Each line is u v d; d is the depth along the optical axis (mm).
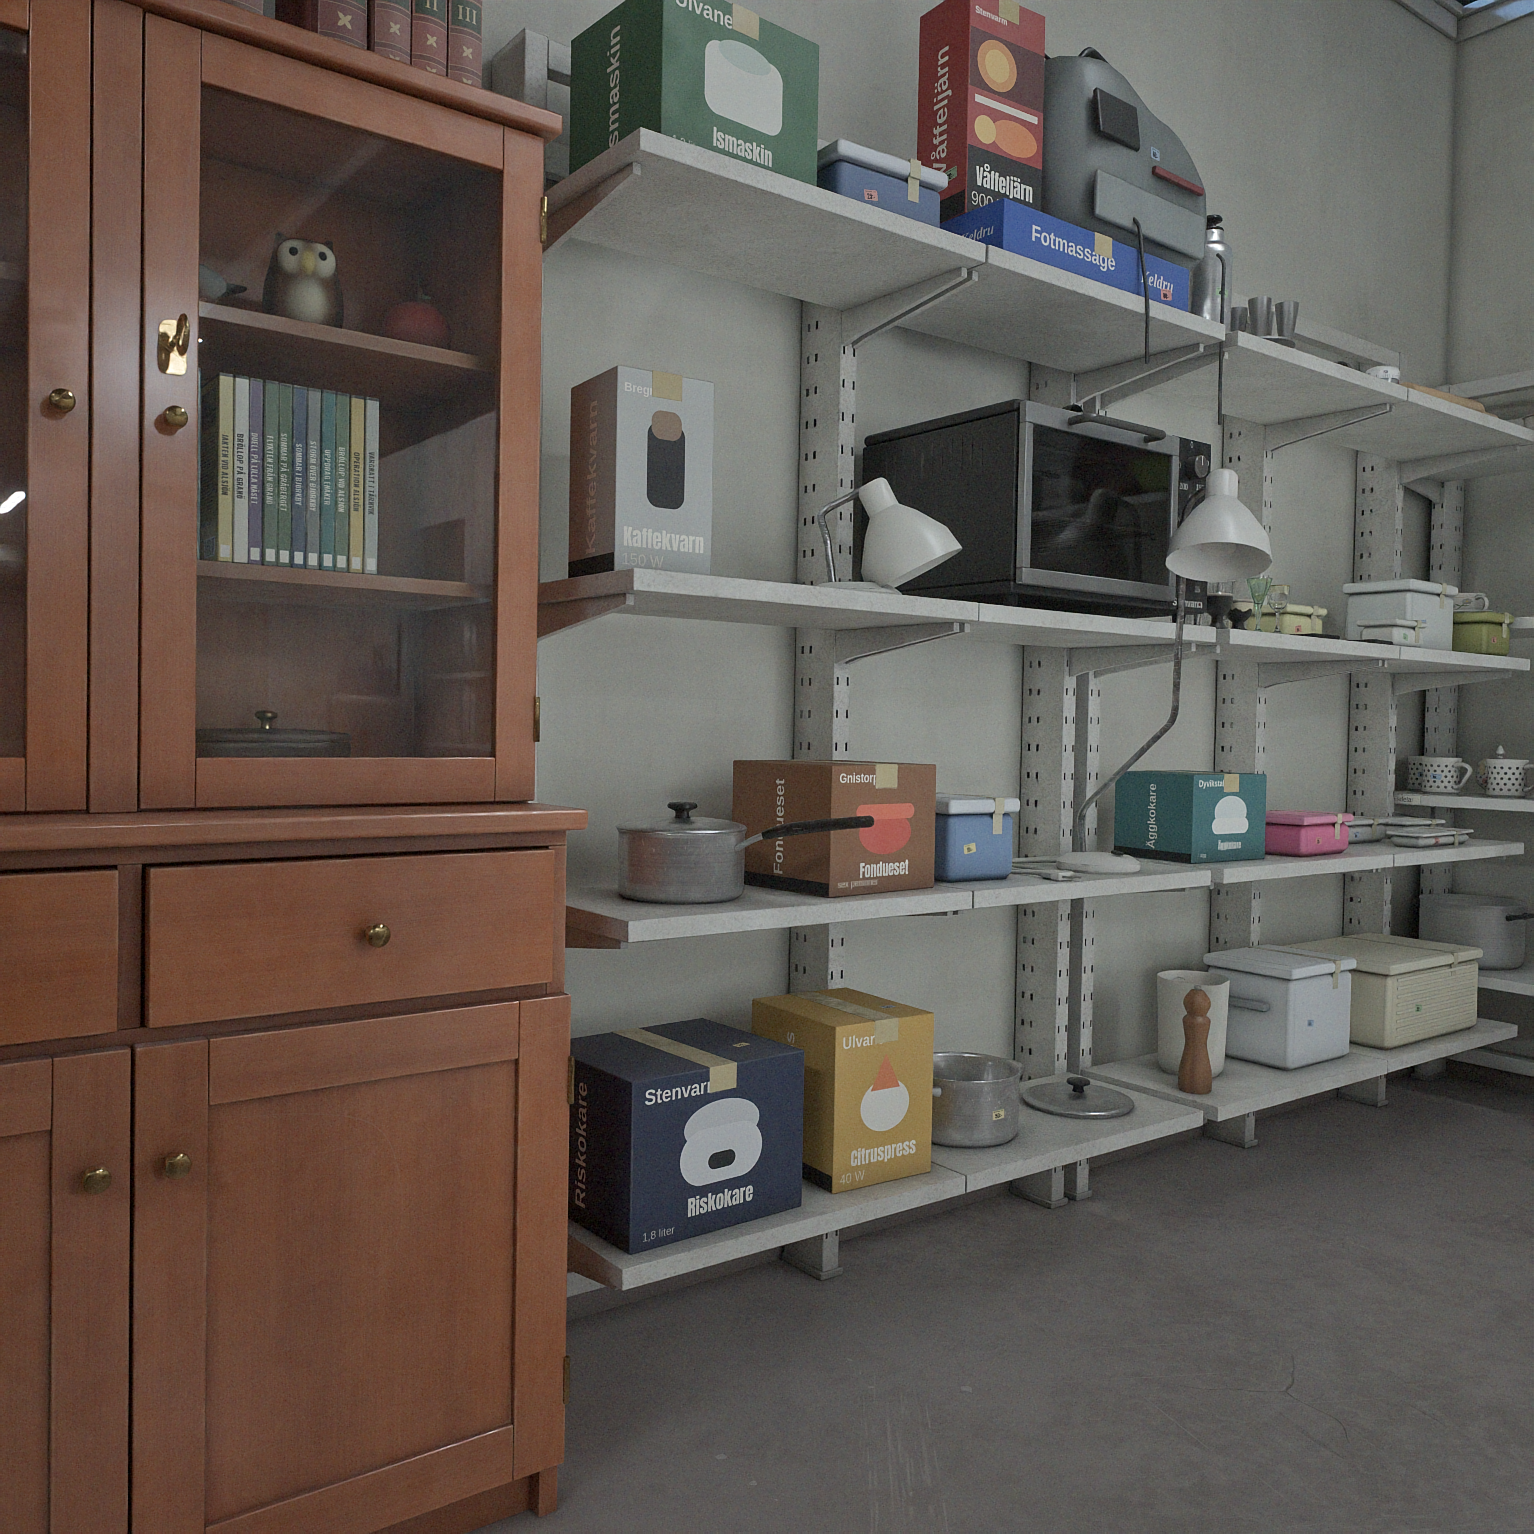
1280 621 2438
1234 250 2724
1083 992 2351
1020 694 2371
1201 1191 2416
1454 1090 3141
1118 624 1938
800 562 2042
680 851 1570
